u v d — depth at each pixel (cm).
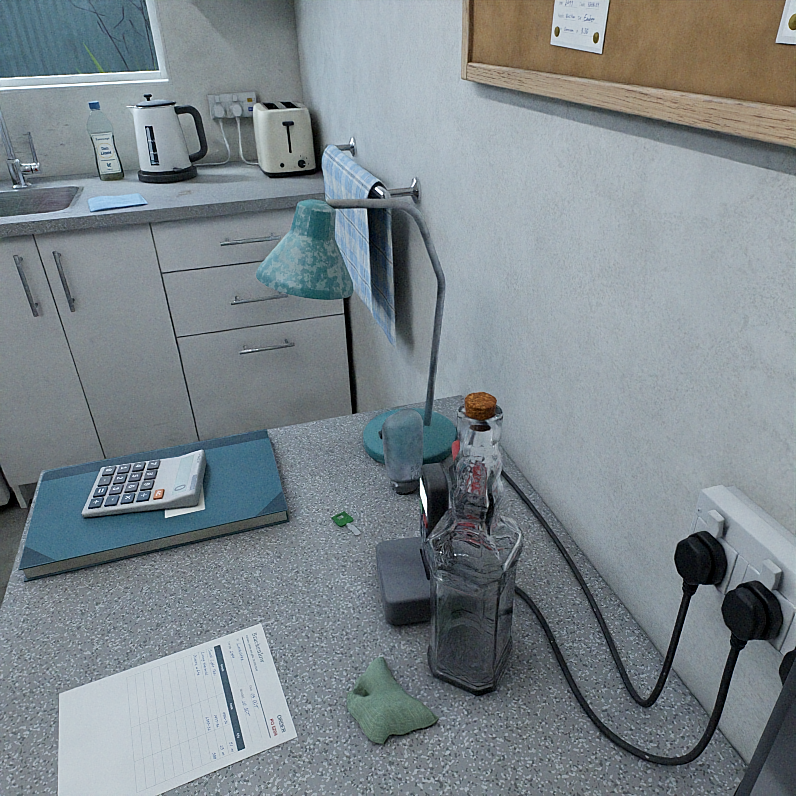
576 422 78.3
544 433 87.3
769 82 42.7
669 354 59.4
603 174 64.4
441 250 114.2
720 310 52.3
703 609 61.1
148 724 63.3
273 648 70.6
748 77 44.2
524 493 92.0
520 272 85.8
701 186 52.0
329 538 85.2
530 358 87.4
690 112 48.8
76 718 64.0
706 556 51.5
